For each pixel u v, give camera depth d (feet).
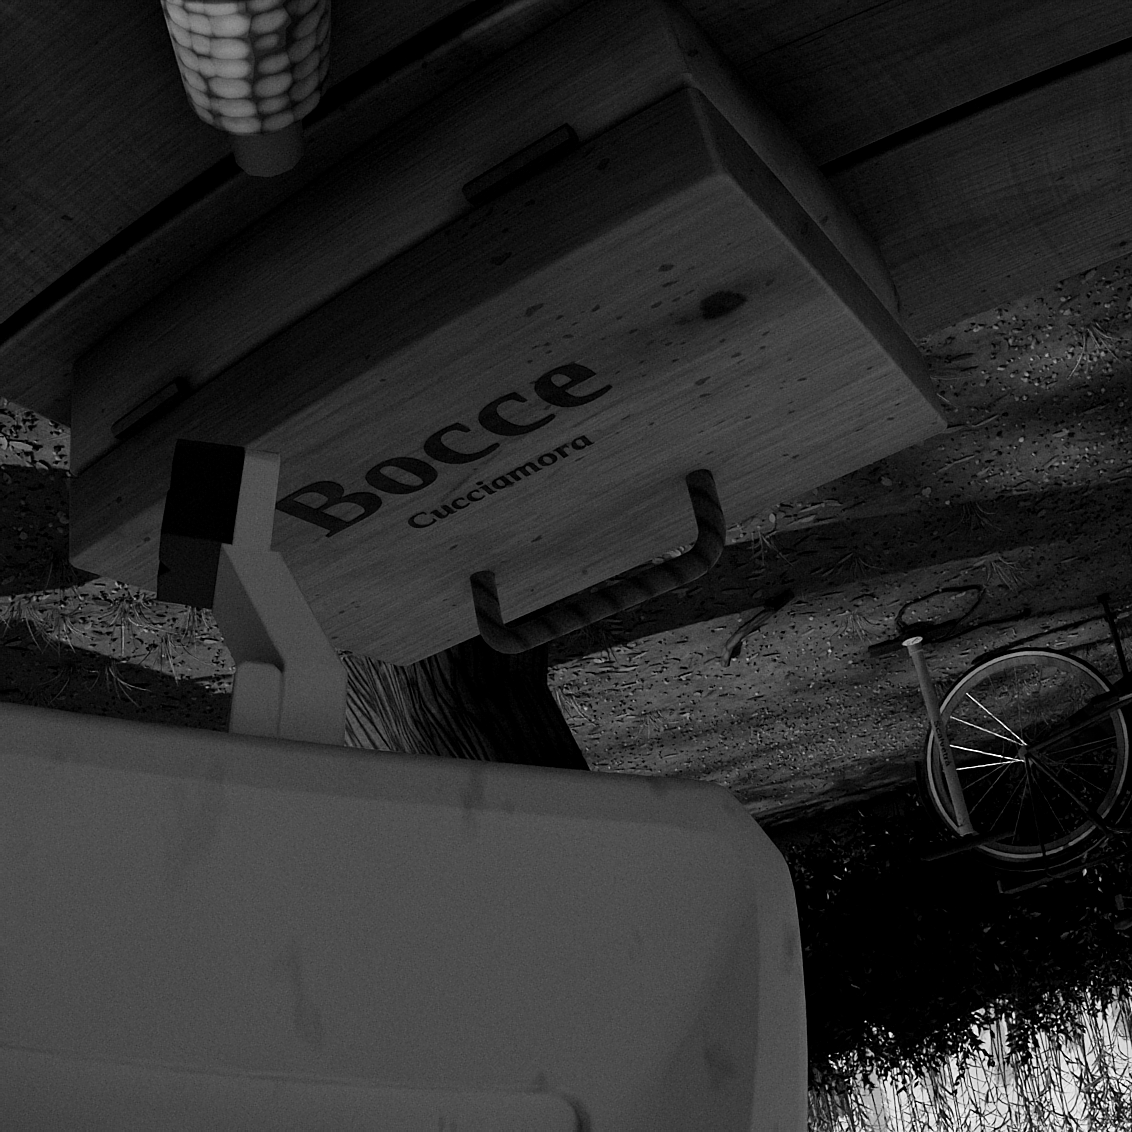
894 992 16.333
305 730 0.467
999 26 1.227
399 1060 0.388
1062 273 1.714
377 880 0.419
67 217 1.245
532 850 0.444
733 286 1.128
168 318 1.374
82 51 1.040
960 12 1.203
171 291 1.387
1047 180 1.502
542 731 8.002
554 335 1.150
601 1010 0.420
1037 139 1.421
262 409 1.226
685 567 1.429
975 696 13.753
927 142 1.404
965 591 10.309
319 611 1.619
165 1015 0.370
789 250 1.091
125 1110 0.355
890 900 17.229
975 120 1.377
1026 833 16.582
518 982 0.416
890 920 16.573
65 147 1.150
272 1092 0.376
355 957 0.402
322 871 0.414
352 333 1.177
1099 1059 31.448
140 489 1.315
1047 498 8.754
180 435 1.297
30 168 1.162
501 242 1.096
